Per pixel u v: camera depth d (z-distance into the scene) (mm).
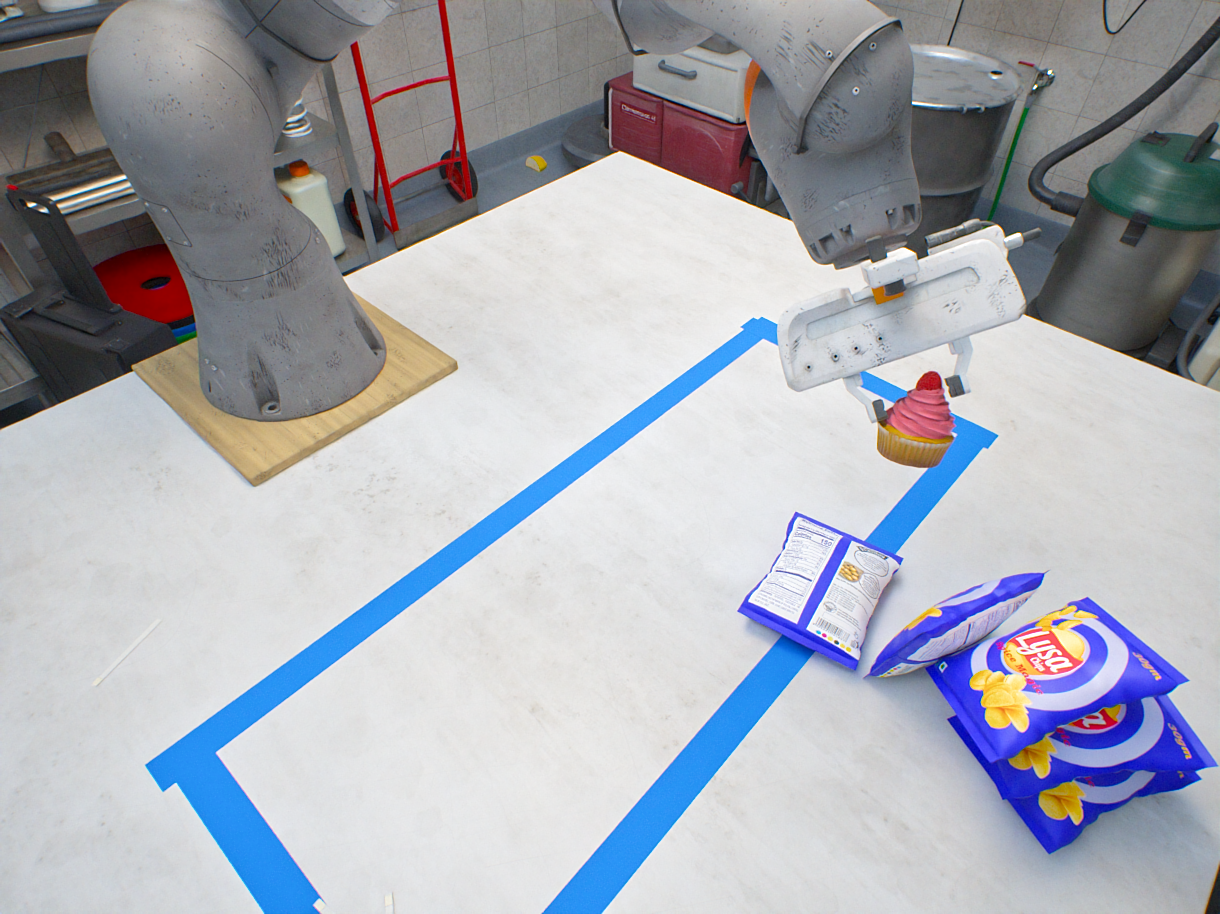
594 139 3137
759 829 657
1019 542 885
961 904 621
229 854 637
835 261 658
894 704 741
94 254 2271
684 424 1016
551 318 1180
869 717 731
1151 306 2122
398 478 937
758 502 920
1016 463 976
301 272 908
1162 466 977
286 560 847
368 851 640
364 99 2411
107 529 874
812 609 769
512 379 1075
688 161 2709
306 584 825
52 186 1896
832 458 976
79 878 624
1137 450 997
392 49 2649
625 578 838
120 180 1944
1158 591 841
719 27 587
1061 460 981
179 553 852
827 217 625
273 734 709
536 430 1002
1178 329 2295
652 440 993
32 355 1827
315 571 838
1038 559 868
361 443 979
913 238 2160
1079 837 659
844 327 657
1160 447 1001
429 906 612
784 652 778
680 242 1348
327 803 666
